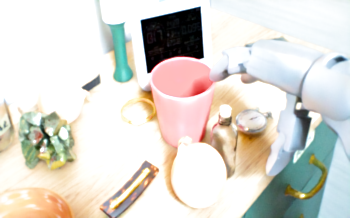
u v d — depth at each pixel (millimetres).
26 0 675
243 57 431
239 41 853
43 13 706
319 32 873
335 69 342
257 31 886
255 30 891
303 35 903
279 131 420
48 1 706
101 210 499
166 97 526
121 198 513
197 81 610
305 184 793
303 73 369
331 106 335
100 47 834
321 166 731
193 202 469
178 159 480
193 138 577
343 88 326
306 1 866
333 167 994
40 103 604
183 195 469
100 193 529
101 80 749
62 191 534
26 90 732
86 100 699
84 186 540
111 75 762
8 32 670
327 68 348
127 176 551
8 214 498
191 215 496
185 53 712
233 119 643
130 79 746
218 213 497
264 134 612
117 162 574
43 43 726
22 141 563
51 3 712
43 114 578
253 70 412
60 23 739
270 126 626
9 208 500
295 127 398
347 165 962
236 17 948
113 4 653
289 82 380
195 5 688
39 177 557
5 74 691
